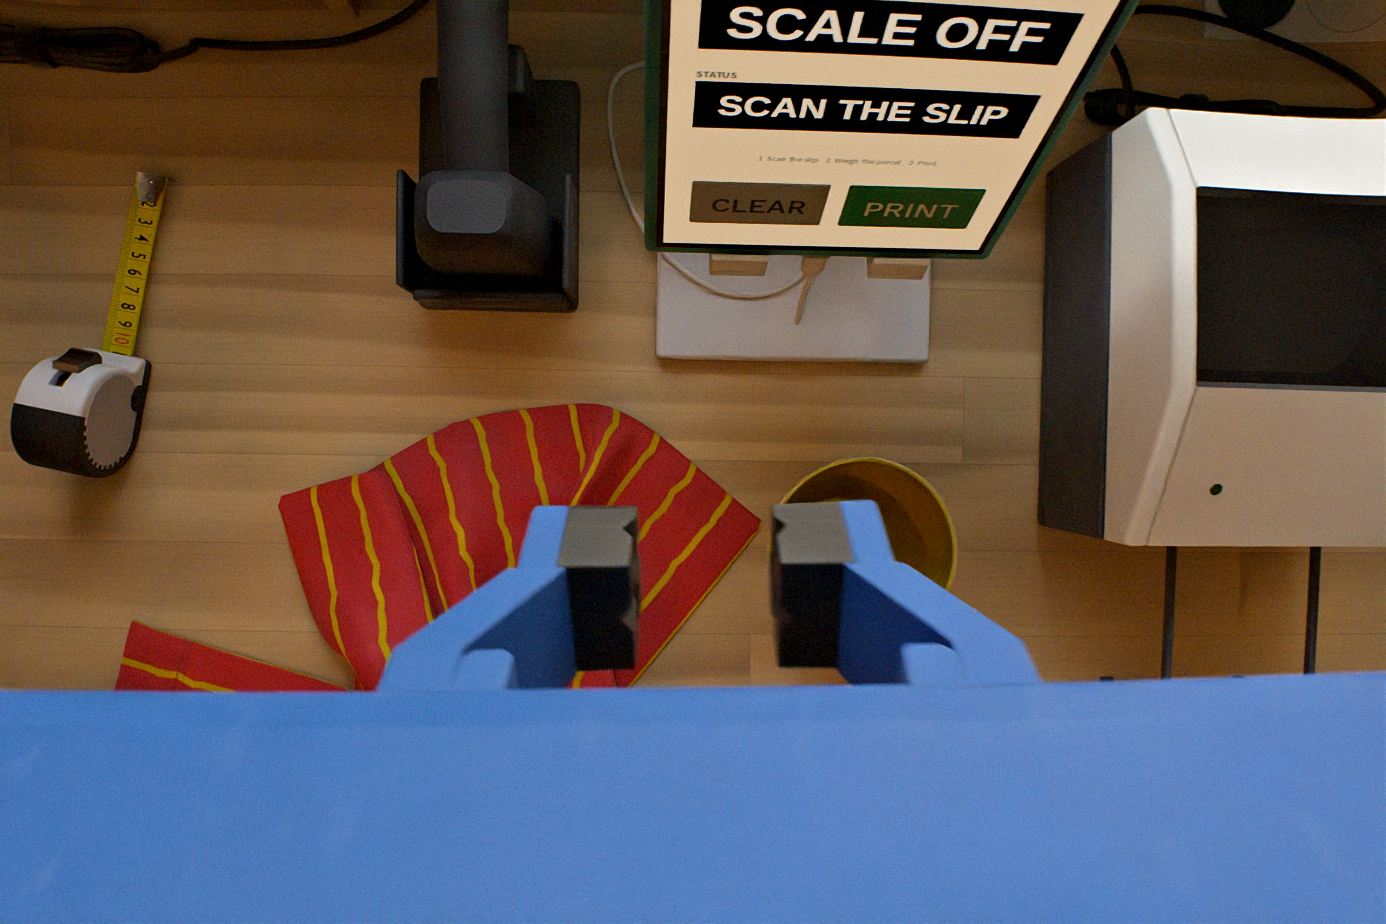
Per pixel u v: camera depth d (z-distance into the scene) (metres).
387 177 0.546
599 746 0.082
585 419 0.551
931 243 0.462
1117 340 0.468
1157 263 0.429
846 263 0.549
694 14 0.330
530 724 0.085
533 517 0.131
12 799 0.078
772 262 0.547
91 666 0.549
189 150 0.541
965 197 0.425
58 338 0.541
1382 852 0.071
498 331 0.552
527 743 0.083
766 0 0.323
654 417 0.558
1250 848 0.072
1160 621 0.576
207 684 0.550
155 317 0.544
